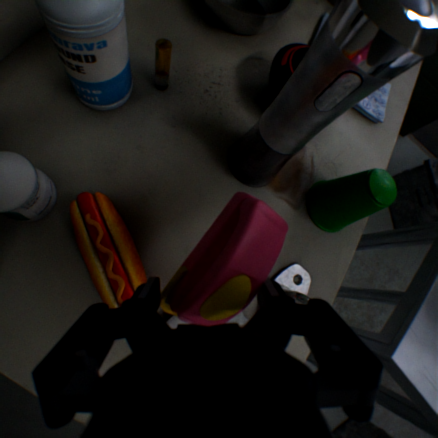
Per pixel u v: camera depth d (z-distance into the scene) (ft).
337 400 0.278
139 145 1.074
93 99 0.970
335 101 0.573
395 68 0.441
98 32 0.684
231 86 1.242
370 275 4.730
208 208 1.093
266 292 0.505
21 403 3.056
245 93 1.253
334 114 0.631
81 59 0.760
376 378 0.267
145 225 1.019
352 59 0.458
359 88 0.515
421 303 1.389
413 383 1.268
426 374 1.300
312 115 0.652
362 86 0.507
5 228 0.889
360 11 0.390
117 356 0.902
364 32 0.405
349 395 0.276
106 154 1.034
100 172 1.014
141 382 0.183
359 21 0.400
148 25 1.203
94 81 0.867
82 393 0.274
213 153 1.147
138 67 1.143
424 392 1.275
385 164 1.399
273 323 0.355
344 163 1.320
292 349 1.063
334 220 1.105
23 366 0.819
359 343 0.320
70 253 0.932
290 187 1.206
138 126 1.089
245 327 0.348
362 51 0.433
